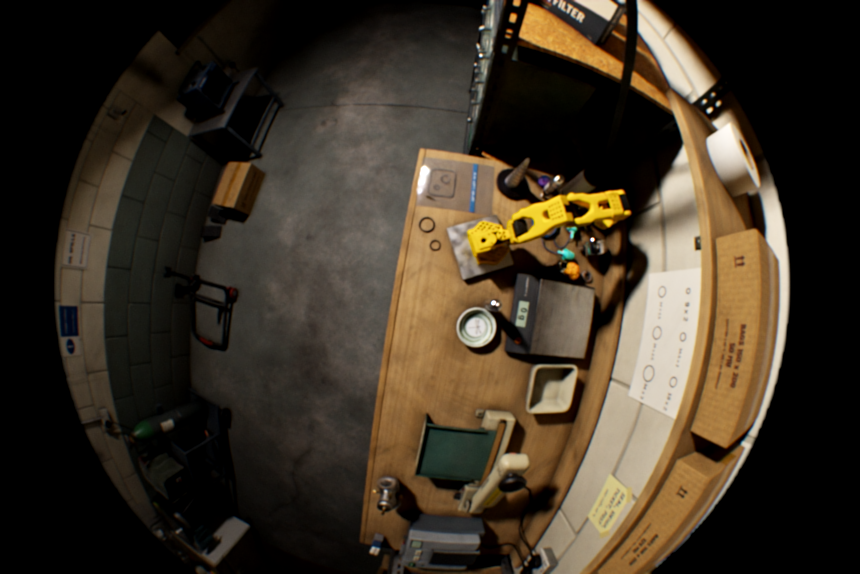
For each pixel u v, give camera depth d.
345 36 1.721
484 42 0.657
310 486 1.535
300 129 1.669
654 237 0.463
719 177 0.161
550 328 0.613
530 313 0.628
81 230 0.475
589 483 0.474
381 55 1.683
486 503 0.487
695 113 0.167
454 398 0.655
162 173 1.084
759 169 0.104
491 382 0.653
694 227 0.325
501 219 0.672
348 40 1.715
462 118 1.618
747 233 0.106
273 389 1.582
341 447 1.544
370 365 1.564
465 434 0.586
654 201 0.458
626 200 0.403
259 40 1.367
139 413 0.956
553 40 0.294
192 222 1.524
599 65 0.288
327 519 1.513
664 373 0.367
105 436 0.503
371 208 1.609
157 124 0.863
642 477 0.310
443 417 0.653
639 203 0.521
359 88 1.668
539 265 0.662
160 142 0.961
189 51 0.754
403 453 0.652
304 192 1.637
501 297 0.663
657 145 0.398
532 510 0.621
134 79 0.424
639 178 0.513
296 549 1.498
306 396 1.570
